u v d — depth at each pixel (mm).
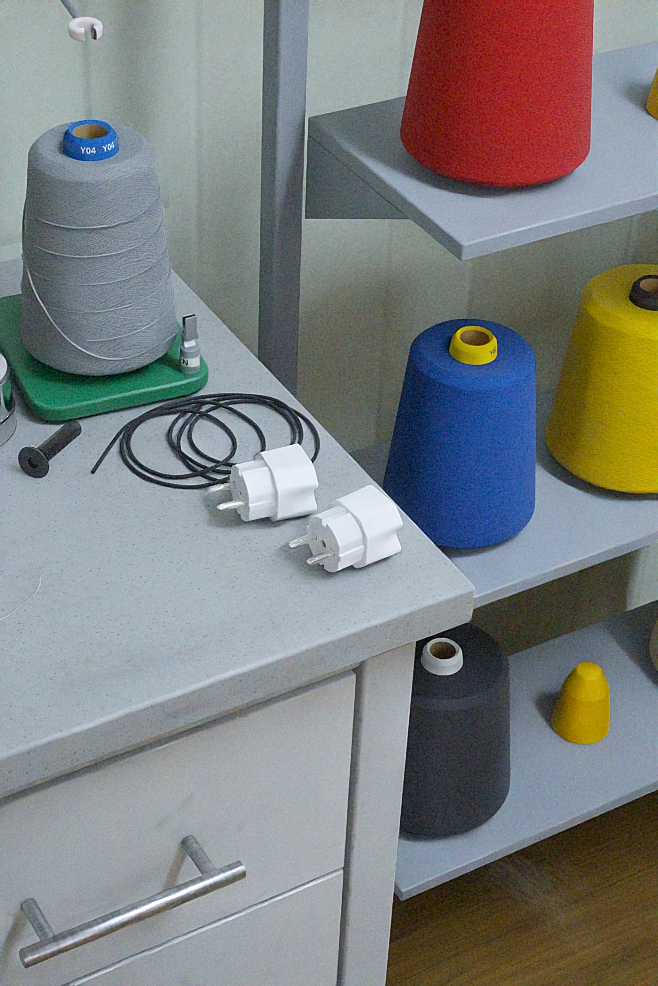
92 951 1188
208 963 1262
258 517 1159
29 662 1059
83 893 1151
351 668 1166
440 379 1356
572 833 2034
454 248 1196
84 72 1389
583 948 1907
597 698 1700
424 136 1235
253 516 1155
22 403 1267
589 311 1444
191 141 1474
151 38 1402
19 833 1089
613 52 1437
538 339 1815
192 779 1143
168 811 1149
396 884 1582
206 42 1429
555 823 1644
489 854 1613
